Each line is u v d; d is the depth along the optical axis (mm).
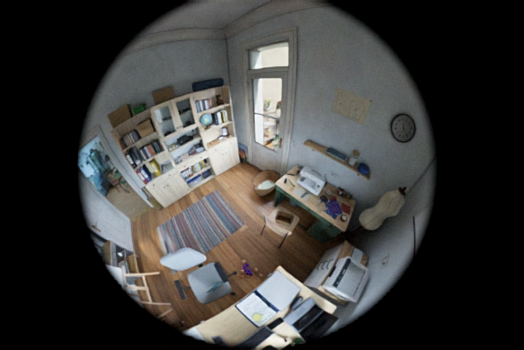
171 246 1498
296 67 1097
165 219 1907
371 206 1145
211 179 2817
